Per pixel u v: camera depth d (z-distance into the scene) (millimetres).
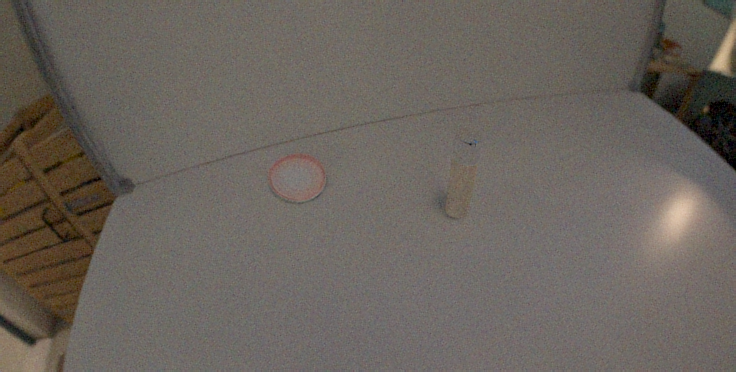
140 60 482
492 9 592
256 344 381
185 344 380
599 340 325
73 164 696
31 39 329
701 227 411
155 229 551
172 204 600
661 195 489
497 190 546
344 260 470
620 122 695
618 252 416
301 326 398
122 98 518
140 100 538
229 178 641
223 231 533
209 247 508
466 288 416
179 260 492
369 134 706
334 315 407
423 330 380
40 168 656
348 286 438
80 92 468
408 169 607
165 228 551
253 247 502
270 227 530
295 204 565
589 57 733
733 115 1490
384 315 401
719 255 356
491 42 654
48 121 708
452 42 637
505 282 414
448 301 406
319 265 467
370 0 536
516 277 417
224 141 671
